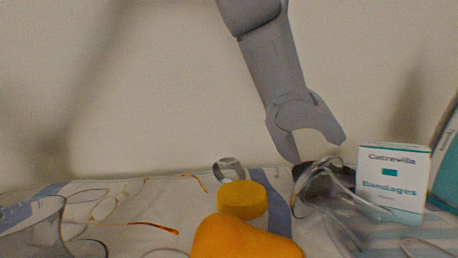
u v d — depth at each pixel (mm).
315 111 293
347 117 569
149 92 528
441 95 567
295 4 497
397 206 310
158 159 572
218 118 552
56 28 488
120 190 443
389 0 507
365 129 580
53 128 539
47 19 484
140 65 512
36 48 496
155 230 322
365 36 522
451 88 564
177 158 574
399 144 305
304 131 573
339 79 543
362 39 523
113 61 507
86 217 368
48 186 485
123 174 577
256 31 257
